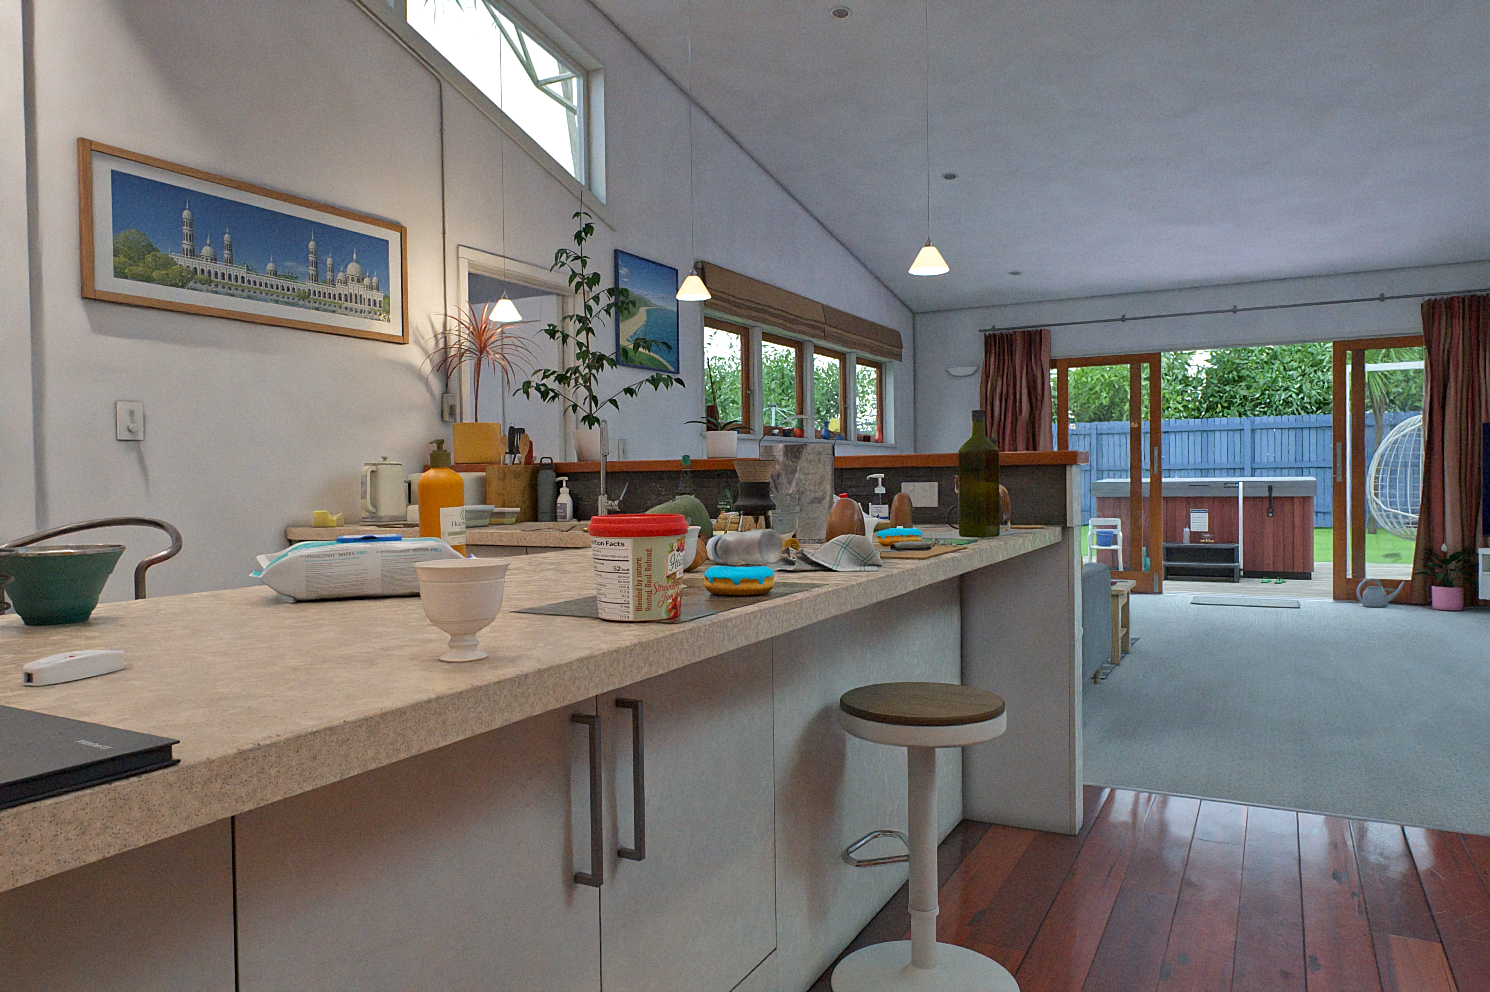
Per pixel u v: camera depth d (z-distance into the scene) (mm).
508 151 4502
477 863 1208
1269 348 19799
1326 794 3246
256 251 3374
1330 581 9331
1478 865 2653
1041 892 2519
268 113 3432
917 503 3092
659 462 3511
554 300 5048
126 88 3009
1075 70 5348
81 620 1165
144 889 853
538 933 1307
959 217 7290
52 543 2825
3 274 2673
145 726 659
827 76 5569
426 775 1136
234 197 3303
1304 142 5920
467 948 1193
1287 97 5464
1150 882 2572
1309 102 5498
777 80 5644
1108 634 4899
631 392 3739
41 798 510
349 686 778
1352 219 6885
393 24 3898
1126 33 5000
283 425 3481
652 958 1544
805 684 2045
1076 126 5916
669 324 5662
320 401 3616
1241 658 5596
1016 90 5579
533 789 1299
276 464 3457
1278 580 9369
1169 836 2893
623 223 5292
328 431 3646
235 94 3324
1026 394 8852
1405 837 2860
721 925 1735
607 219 5139
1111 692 4782
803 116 6017
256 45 3392
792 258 7132
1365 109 5528
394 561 1353
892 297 8978
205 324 3229
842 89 5691
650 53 5463
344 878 1036
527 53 13607
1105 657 4819
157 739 574
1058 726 2925
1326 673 5157
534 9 4683
